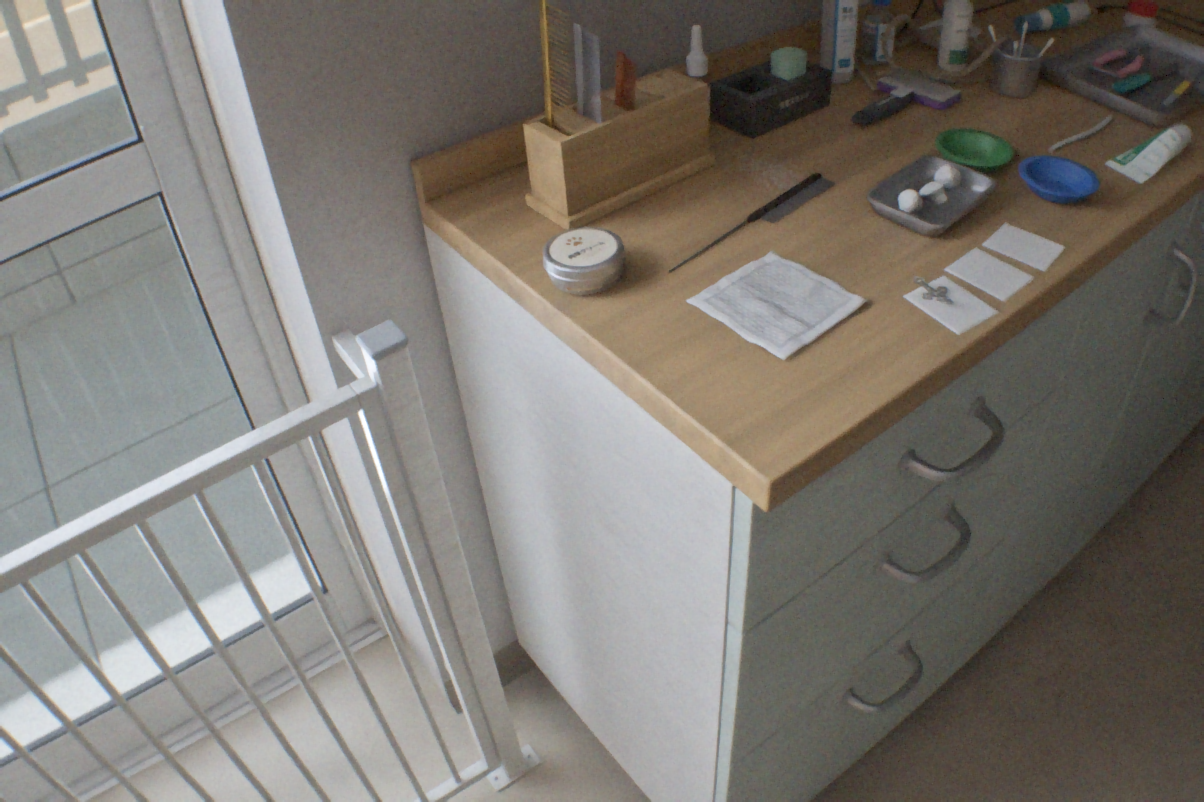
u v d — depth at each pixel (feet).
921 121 3.065
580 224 2.657
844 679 3.052
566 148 2.509
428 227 2.912
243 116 2.550
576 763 4.245
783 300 2.310
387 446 2.689
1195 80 3.261
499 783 4.173
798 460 1.907
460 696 3.621
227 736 4.428
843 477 2.179
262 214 2.921
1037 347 2.587
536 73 2.927
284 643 2.863
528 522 3.409
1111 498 4.460
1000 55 3.129
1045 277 2.331
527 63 2.887
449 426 3.499
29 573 2.137
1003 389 2.573
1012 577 3.858
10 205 2.782
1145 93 3.197
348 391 2.537
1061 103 3.145
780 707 2.792
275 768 4.283
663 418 2.131
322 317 2.910
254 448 2.400
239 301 3.523
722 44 3.340
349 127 2.631
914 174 2.739
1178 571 4.706
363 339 2.509
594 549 2.930
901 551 2.717
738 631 2.323
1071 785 3.863
